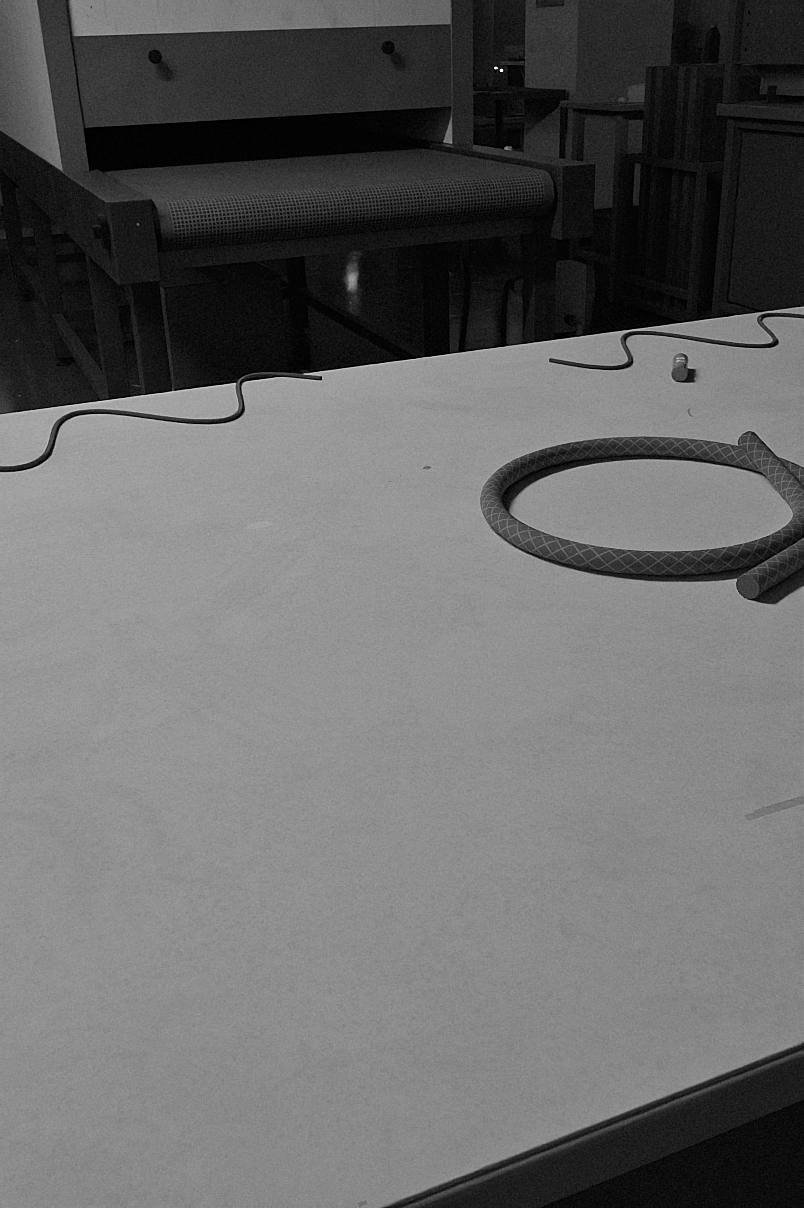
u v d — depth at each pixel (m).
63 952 0.415
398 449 0.905
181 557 0.729
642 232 4.848
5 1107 0.355
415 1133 0.342
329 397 1.042
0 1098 0.358
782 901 0.427
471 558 0.714
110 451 0.923
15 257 5.531
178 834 0.475
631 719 0.543
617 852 0.456
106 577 0.706
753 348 1.151
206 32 2.829
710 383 1.044
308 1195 0.325
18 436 0.966
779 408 0.970
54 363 4.511
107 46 2.759
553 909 0.427
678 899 0.430
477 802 0.488
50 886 0.448
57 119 2.772
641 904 0.428
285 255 2.582
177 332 3.811
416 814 0.482
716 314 4.459
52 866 0.459
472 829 0.472
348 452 0.903
